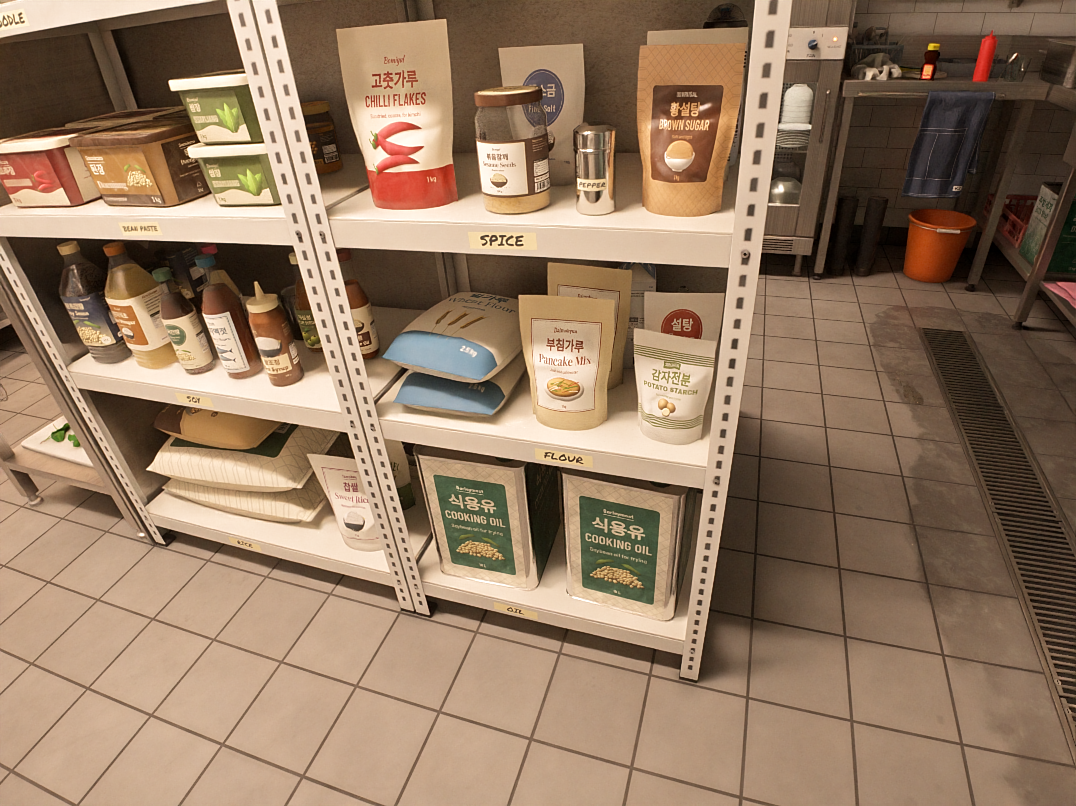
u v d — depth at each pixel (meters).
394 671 1.318
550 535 1.390
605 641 1.347
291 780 1.132
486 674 1.299
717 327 1.034
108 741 1.209
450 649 1.356
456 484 1.193
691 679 1.245
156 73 1.368
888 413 1.969
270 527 1.534
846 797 1.041
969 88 2.250
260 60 0.794
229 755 1.177
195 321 1.252
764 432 1.932
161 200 1.035
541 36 1.082
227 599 1.510
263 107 0.831
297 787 1.121
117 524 1.767
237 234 0.975
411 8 1.094
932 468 1.735
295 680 1.312
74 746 1.201
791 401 2.063
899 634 1.302
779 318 2.572
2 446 1.738
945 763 1.071
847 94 2.397
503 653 1.339
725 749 1.131
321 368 1.281
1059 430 1.832
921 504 1.620
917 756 1.086
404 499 1.540
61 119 1.304
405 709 1.243
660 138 0.771
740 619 1.369
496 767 1.134
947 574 1.422
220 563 1.614
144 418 1.616
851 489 1.689
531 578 1.298
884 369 2.190
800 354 2.316
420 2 1.104
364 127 0.878
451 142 0.880
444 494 1.219
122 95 1.419
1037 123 2.693
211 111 0.916
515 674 1.295
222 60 1.300
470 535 1.268
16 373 2.643
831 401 2.047
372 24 1.161
